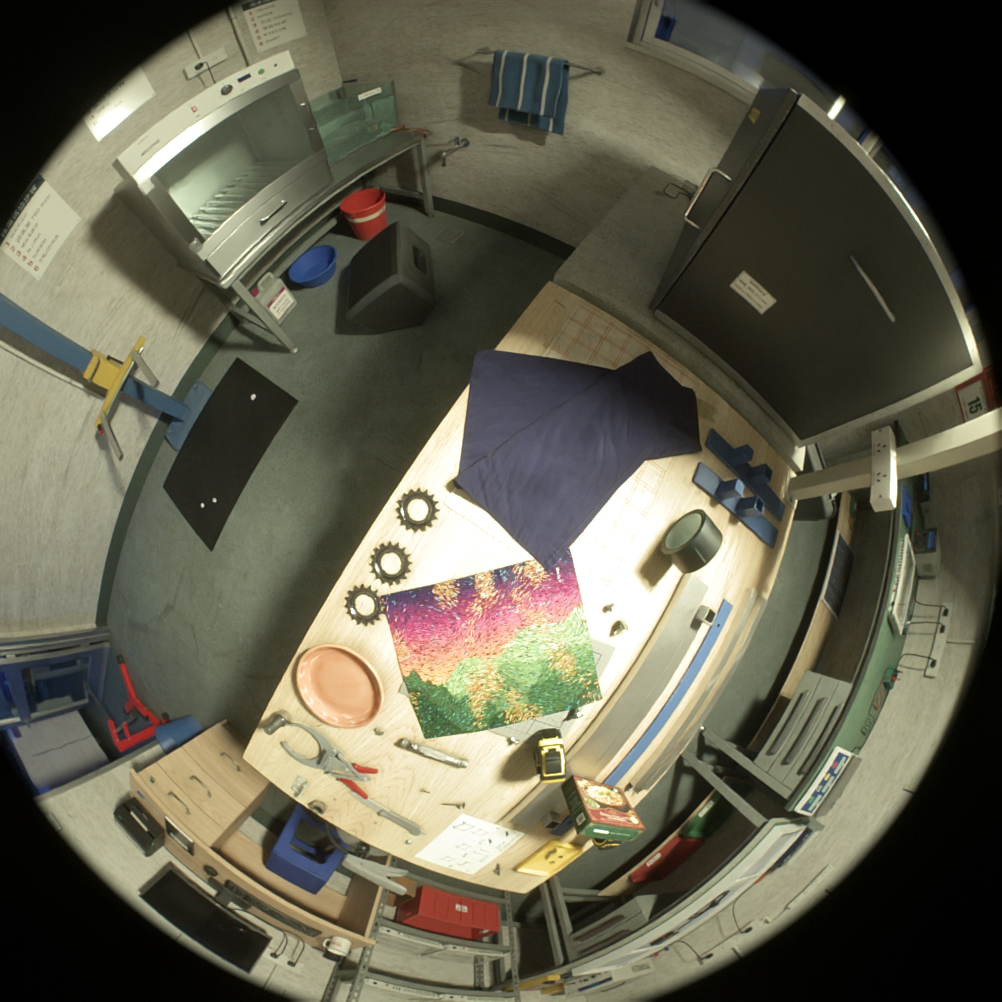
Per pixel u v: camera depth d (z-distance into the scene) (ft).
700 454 1.659
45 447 1.726
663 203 2.085
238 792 2.406
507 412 1.687
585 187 3.228
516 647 1.497
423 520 1.605
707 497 1.618
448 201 4.763
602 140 2.321
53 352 1.232
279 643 3.887
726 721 3.549
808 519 2.676
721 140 1.329
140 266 2.159
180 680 3.693
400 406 4.411
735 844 1.792
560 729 1.418
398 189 4.615
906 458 0.553
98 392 2.534
